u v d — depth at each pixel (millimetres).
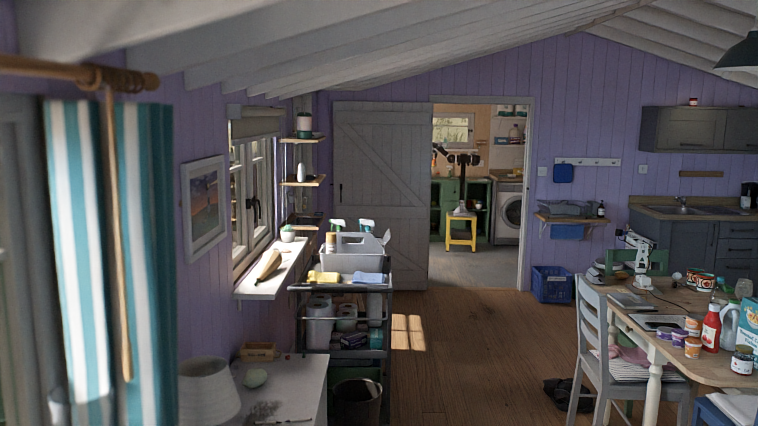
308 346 2872
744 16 3643
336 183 5283
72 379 1070
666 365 2761
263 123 2824
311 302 2913
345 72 2914
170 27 947
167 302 1143
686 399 2673
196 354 1899
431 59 3684
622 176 5357
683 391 2661
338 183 5284
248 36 1334
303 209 4894
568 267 5514
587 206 5071
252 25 1330
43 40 948
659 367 2581
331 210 5405
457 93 5215
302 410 1956
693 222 4831
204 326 1982
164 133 1158
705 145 4994
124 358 1050
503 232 7412
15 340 1044
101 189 1031
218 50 1340
